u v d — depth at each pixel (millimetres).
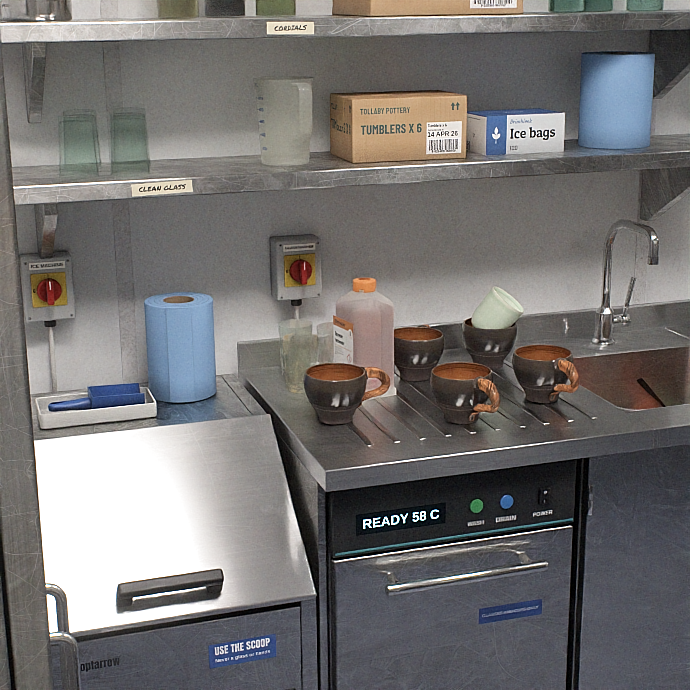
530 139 2589
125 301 2615
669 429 2336
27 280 2481
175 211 2601
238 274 2679
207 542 2208
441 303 2845
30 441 683
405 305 2818
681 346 2863
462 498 2264
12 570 699
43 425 2349
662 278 3010
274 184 2363
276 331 2739
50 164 2499
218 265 2660
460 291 2852
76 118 2492
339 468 2147
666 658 2507
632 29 2510
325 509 2211
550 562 2360
